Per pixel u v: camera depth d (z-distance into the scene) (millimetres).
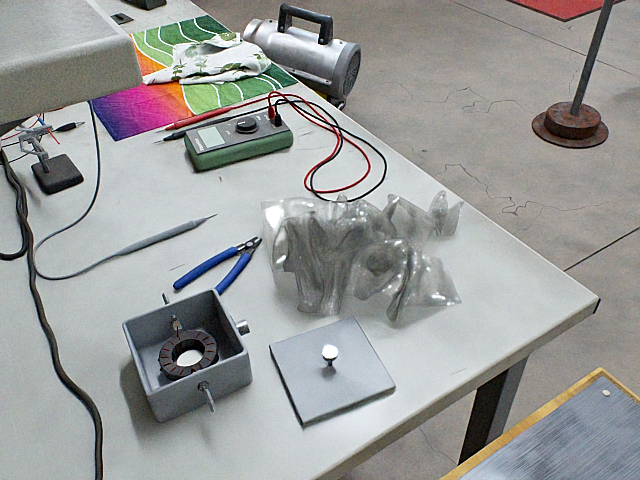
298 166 880
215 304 636
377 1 3580
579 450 526
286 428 552
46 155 784
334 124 969
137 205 820
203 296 621
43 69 200
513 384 765
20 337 647
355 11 3471
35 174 865
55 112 1027
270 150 903
